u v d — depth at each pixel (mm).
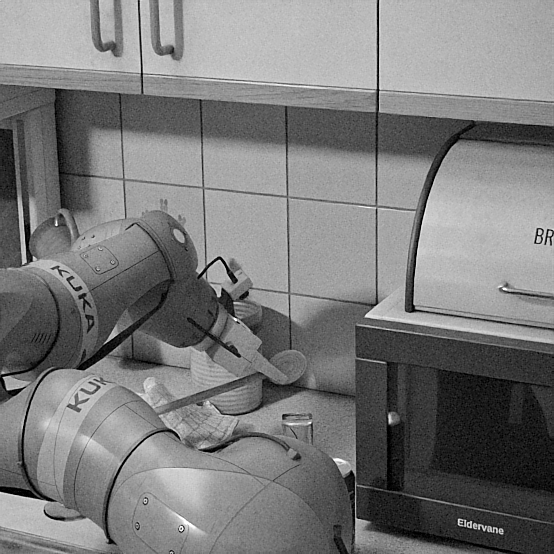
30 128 2369
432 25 1784
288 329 2362
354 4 1823
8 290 1646
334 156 2242
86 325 1779
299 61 1878
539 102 1749
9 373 1751
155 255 1880
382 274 2259
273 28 1882
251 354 2024
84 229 2491
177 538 1409
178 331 1981
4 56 2084
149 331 1984
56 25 2030
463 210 1845
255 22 1891
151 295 1927
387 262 2249
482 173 1869
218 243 2378
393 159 2199
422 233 1857
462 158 1900
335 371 2343
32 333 1690
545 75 1738
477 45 1766
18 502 2017
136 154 2403
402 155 2191
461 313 1841
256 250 2349
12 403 1571
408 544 1880
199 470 1445
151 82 1983
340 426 2237
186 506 1417
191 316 1976
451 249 1837
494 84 1769
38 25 2043
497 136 1950
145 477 1455
